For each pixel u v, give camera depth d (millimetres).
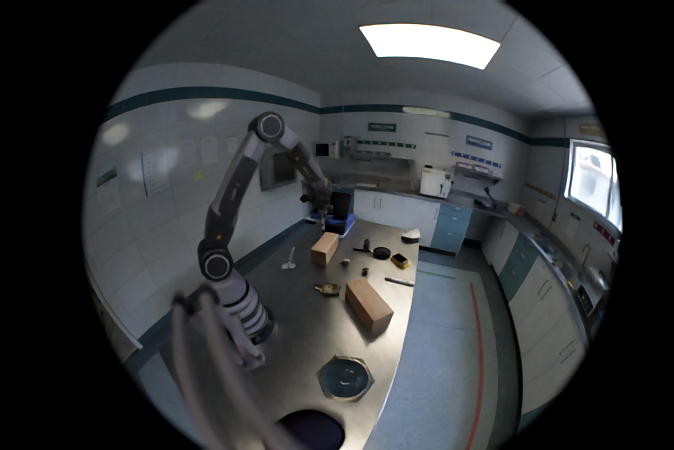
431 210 2298
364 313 538
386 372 379
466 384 696
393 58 1257
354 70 1693
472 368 820
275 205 2515
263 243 2405
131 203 518
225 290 326
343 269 853
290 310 594
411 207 2406
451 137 2257
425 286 1882
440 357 1021
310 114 2696
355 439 165
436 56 976
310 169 474
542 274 823
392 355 436
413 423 503
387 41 909
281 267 824
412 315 1503
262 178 2115
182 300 111
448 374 845
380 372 380
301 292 690
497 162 2041
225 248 335
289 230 2964
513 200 2110
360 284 642
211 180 1408
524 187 1904
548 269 746
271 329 458
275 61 1230
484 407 397
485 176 2239
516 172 1910
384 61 1363
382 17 563
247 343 211
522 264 1232
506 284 1469
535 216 1551
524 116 1335
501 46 347
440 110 2137
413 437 377
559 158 839
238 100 1353
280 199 2595
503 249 1776
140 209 634
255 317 399
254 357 230
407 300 665
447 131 2244
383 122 2609
